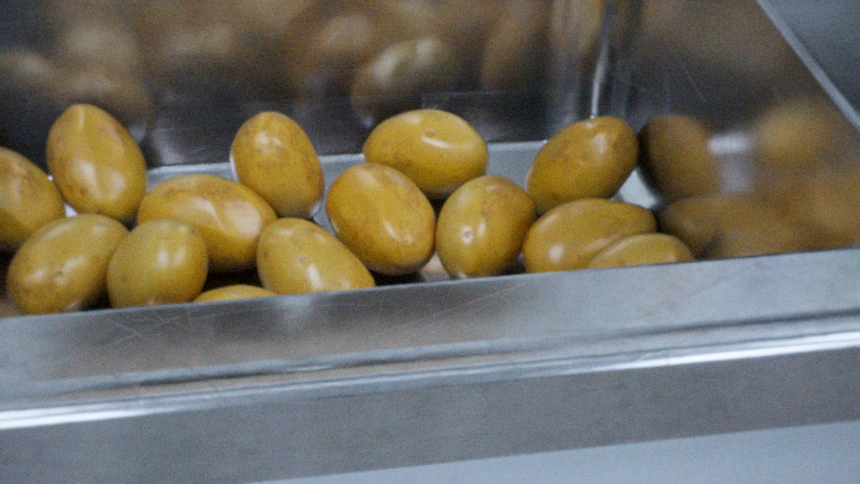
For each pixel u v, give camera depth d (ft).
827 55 1.972
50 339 1.427
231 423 1.375
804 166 1.988
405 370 1.389
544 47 2.985
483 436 1.449
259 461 1.419
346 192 2.673
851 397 1.504
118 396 1.350
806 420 1.518
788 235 2.055
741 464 1.655
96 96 2.883
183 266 2.355
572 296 1.501
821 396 1.495
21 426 1.332
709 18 2.351
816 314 1.478
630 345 1.427
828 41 2.008
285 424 1.389
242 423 1.378
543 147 2.829
